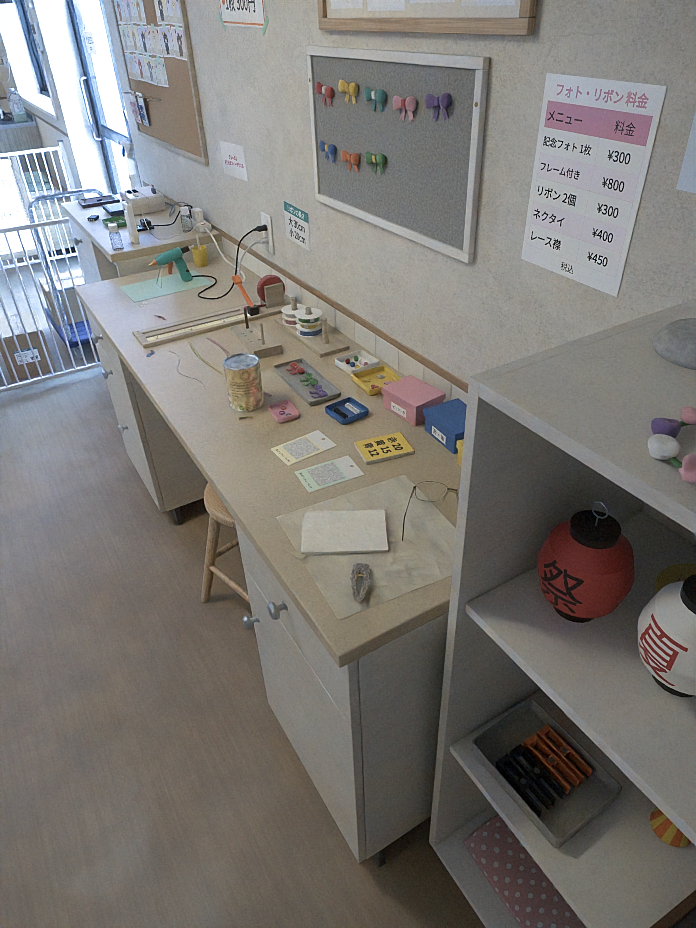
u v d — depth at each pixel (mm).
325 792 1394
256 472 1286
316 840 1456
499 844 1322
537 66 970
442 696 1057
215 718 1713
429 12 1116
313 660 1109
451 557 1071
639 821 1019
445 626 1034
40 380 3198
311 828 1477
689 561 965
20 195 4220
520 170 1065
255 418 1453
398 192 1358
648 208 891
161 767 1607
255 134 1876
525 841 1001
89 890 1388
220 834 1473
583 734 1141
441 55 1113
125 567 2186
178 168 2579
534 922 1214
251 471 1289
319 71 1465
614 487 974
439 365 1453
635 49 834
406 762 1211
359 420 1431
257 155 1911
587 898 935
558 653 839
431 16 1115
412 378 1471
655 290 923
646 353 738
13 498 2517
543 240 1070
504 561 914
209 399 1529
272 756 1621
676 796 686
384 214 1429
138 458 2326
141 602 2055
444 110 1156
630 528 1028
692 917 901
